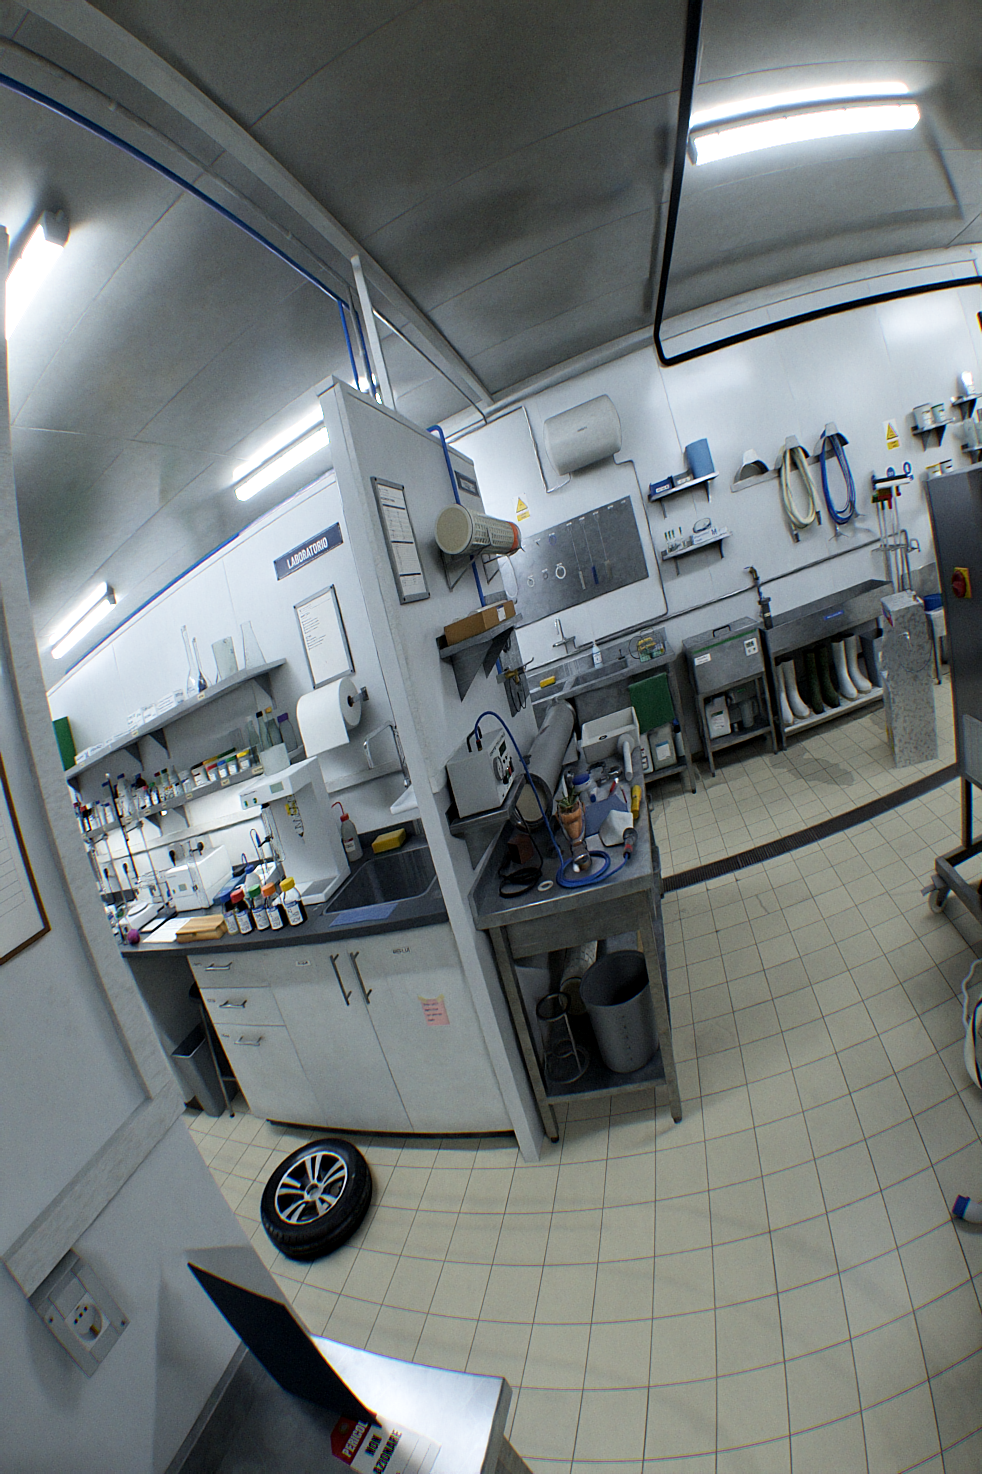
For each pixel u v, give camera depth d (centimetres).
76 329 153.9
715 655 391.3
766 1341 80.6
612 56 137.9
